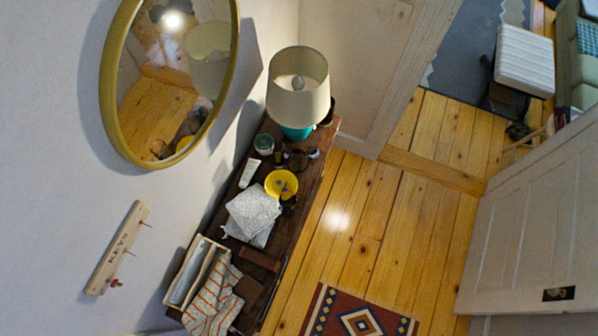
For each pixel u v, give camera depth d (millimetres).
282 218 1308
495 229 1852
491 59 2775
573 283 1082
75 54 470
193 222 1187
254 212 1251
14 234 468
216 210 1390
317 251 2078
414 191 2256
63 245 584
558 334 1215
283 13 1287
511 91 2592
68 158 530
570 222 1232
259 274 1217
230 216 1271
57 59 443
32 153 457
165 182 887
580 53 2292
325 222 2157
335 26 1464
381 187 2265
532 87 2176
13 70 384
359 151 2322
